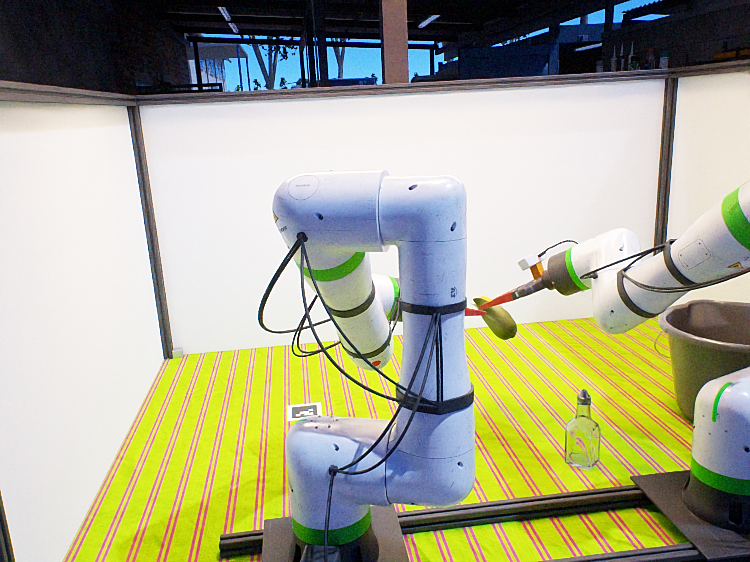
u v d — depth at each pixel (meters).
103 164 1.692
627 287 1.277
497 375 1.935
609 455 1.478
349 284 1.086
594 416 1.660
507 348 2.142
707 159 2.069
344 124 2.114
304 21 8.470
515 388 1.842
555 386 1.843
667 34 5.375
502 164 2.214
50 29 5.222
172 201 2.106
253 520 1.309
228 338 2.245
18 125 1.185
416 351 0.975
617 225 2.322
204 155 2.083
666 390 1.785
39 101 1.222
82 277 1.455
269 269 2.203
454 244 0.938
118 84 7.444
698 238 1.121
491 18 9.584
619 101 2.211
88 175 1.560
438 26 10.142
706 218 1.112
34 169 1.239
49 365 1.231
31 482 1.116
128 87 7.606
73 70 5.689
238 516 1.325
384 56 2.167
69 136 1.451
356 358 1.323
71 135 1.465
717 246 1.091
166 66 10.185
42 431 1.176
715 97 2.010
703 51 4.939
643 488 1.288
